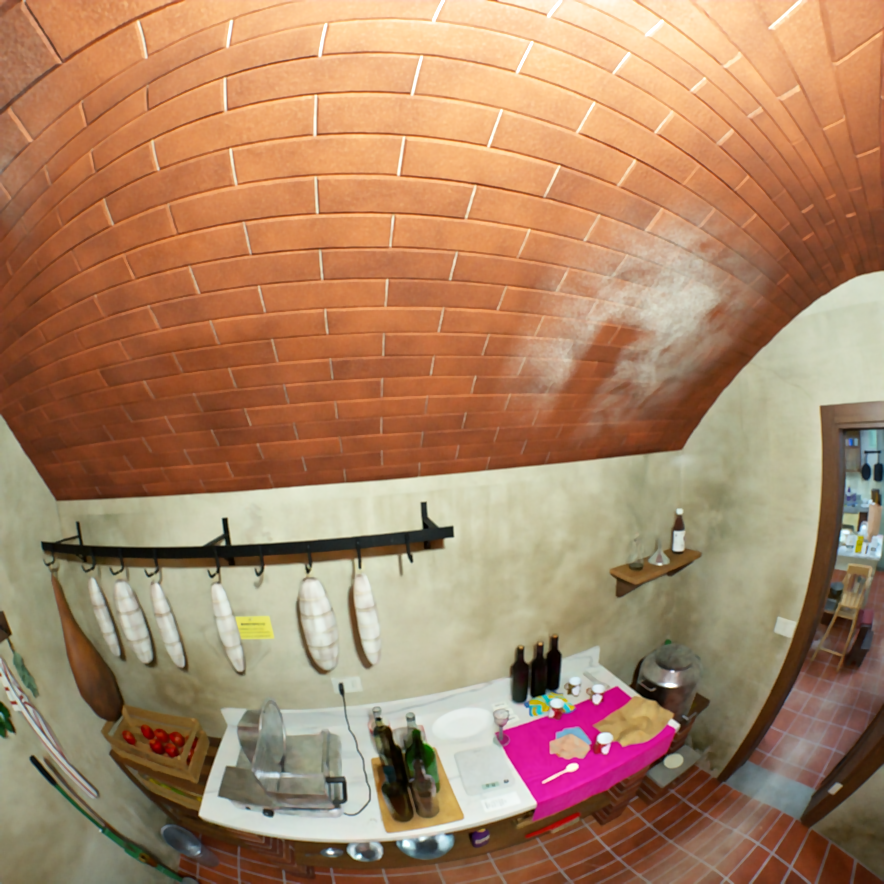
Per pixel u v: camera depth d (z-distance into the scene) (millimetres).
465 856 681
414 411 962
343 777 667
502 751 918
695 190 390
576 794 675
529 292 680
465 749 950
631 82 196
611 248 574
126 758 500
